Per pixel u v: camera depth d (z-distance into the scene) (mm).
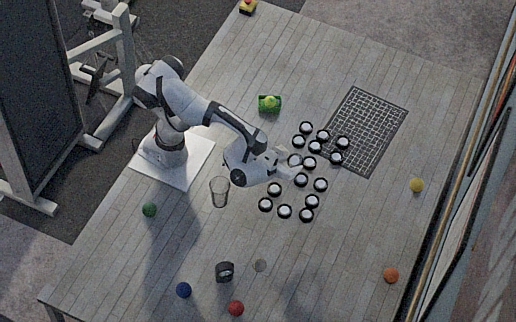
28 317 3811
